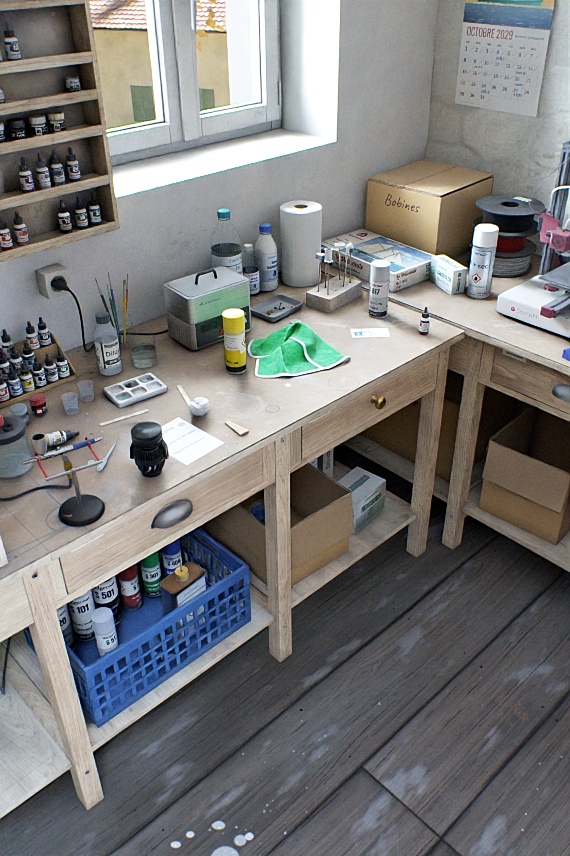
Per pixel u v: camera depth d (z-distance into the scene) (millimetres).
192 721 1968
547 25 2174
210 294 1891
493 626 2220
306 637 2193
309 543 2068
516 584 2358
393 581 2374
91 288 1942
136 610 2044
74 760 1667
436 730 1940
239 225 2199
